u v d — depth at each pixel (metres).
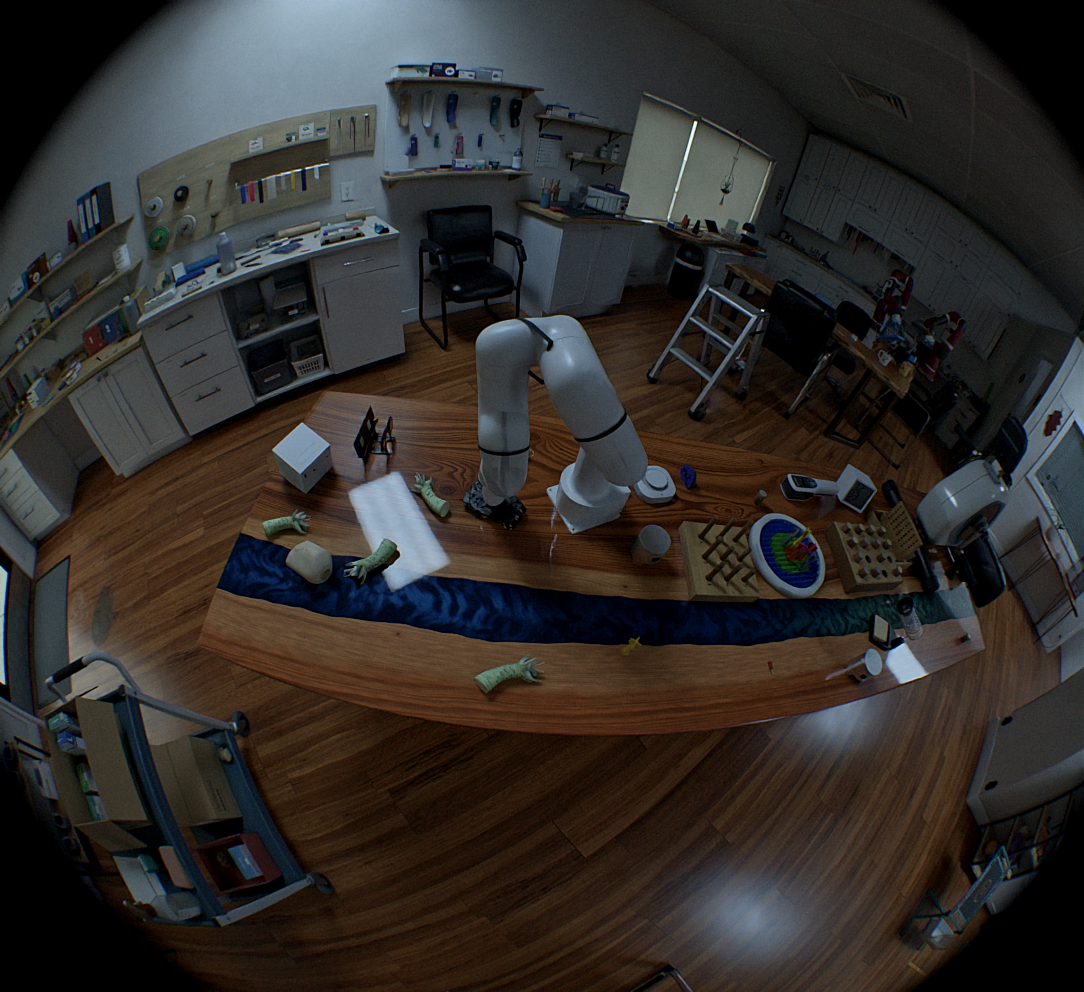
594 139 2.276
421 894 0.710
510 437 0.570
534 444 0.982
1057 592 1.395
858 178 2.979
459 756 1.080
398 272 1.848
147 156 0.589
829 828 0.909
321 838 0.755
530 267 2.711
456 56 1.281
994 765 0.742
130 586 1.052
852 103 1.579
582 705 0.604
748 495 0.993
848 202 3.325
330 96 1.118
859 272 3.991
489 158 2.022
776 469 1.089
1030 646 1.503
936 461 3.045
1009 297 1.901
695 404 2.355
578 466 0.765
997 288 2.021
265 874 0.457
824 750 1.168
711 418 2.489
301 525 0.714
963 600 0.861
